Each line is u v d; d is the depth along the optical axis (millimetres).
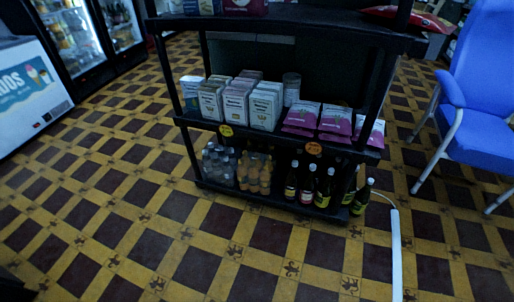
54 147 1790
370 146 872
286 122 898
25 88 1692
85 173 1551
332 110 916
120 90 2524
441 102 1298
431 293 907
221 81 972
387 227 1191
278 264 1078
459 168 1482
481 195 1291
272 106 859
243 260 1098
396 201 1314
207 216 1289
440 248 1066
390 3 730
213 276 1040
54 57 1921
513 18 953
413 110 2058
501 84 1080
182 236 1197
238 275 1043
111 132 1914
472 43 1081
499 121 1107
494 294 870
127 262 1080
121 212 1307
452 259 1012
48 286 955
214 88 922
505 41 1017
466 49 1106
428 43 516
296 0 1278
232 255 1118
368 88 994
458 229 1134
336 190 1309
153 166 1592
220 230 1224
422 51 535
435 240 1103
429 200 1300
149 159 1646
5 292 805
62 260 1061
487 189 1323
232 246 1154
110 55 2537
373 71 934
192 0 677
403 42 540
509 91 1070
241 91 895
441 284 930
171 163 1610
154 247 1147
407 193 1352
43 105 1883
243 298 964
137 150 1724
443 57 3208
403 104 2137
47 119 1951
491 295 868
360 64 984
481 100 1157
